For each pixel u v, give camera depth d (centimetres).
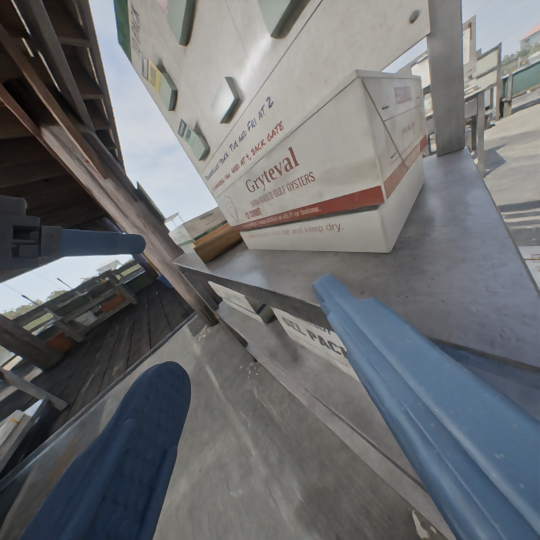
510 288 7.4
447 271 9.5
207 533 55.4
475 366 6.5
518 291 7.2
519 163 161.1
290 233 20.6
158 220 134.5
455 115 25.3
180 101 62.8
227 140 58.6
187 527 58.5
